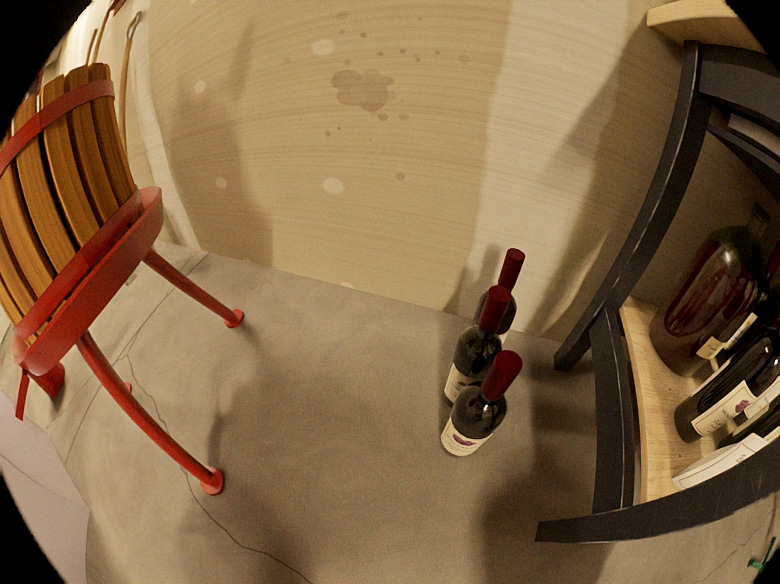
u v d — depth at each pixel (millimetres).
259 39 311
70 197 111
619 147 308
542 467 449
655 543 266
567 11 179
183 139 531
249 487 398
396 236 599
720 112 119
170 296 730
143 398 475
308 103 418
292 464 445
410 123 410
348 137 458
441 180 475
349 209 583
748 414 185
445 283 652
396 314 712
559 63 255
